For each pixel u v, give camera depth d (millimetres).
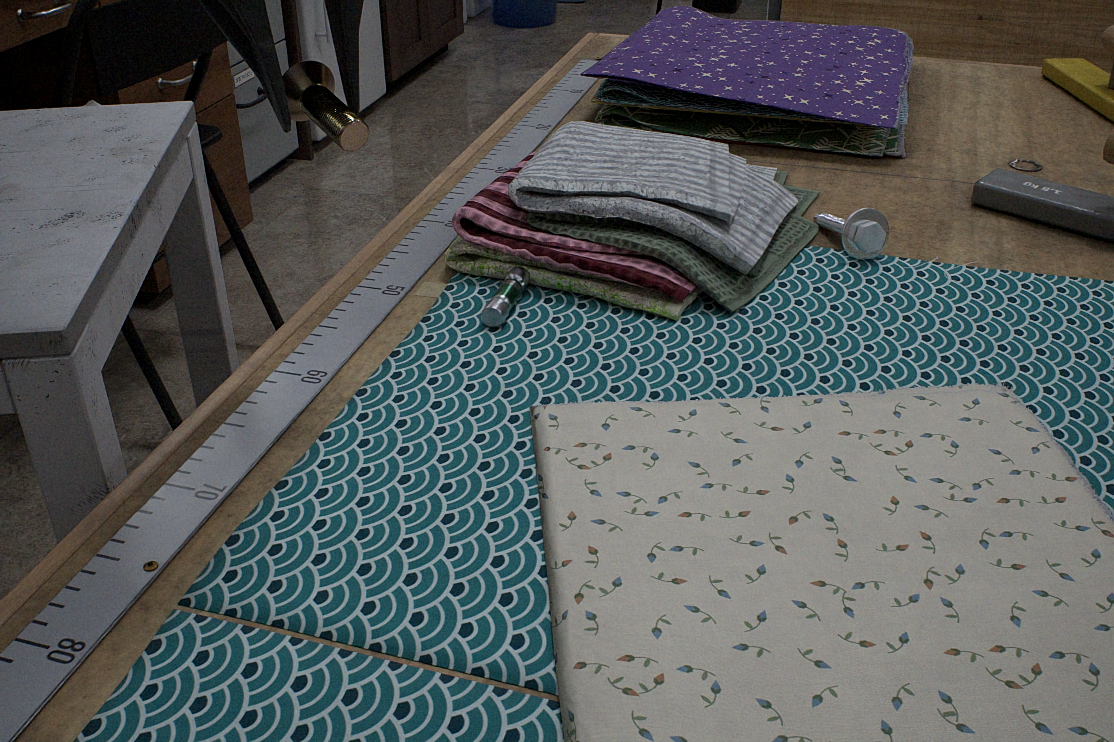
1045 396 544
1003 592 420
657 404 535
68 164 724
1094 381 556
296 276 2476
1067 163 822
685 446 505
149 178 704
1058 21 2489
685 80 857
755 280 646
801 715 370
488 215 654
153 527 460
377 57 3393
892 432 513
